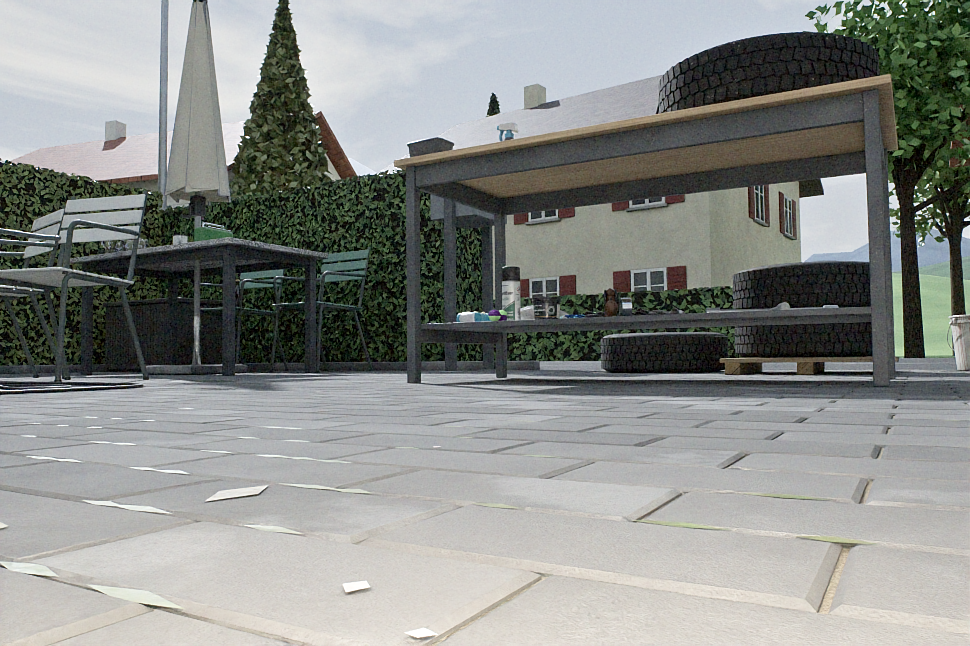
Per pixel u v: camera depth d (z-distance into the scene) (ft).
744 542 1.092
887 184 7.768
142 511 1.398
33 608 0.822
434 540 1.124
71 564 1.005
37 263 18.858
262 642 0.725
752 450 2.136
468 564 0.995
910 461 1.883
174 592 0.883
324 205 18.917
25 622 0.778
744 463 1.884
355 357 18.225
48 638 0.747
